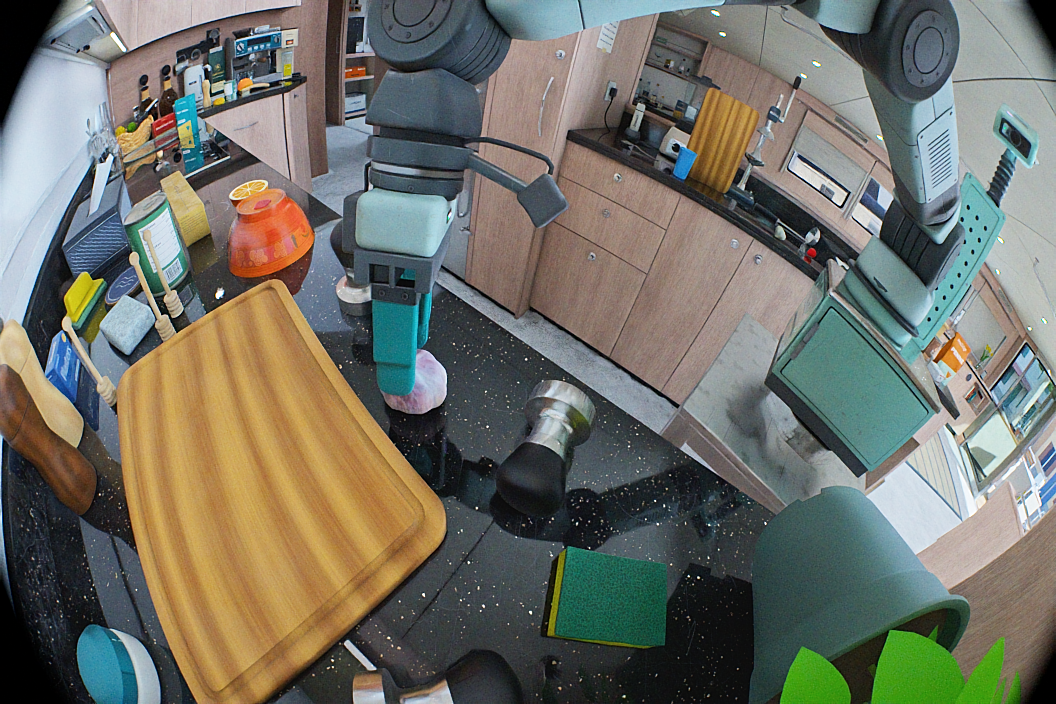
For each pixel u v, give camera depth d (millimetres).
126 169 476
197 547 134
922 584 79
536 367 346
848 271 387
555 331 1767
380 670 127
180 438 173
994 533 524
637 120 1407
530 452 228
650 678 176
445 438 271
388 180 169
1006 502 512
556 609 189
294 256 362
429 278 185
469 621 185
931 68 79
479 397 306
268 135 1392
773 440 479
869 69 120
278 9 1214
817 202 3050
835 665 95
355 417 242
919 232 256
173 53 754
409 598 185
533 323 1768
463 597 195
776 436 487
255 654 112
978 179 685
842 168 2656
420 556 192
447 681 131
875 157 2336
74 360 139
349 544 182
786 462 454
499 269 1614
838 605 108
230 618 118
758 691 116
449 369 318
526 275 1573
